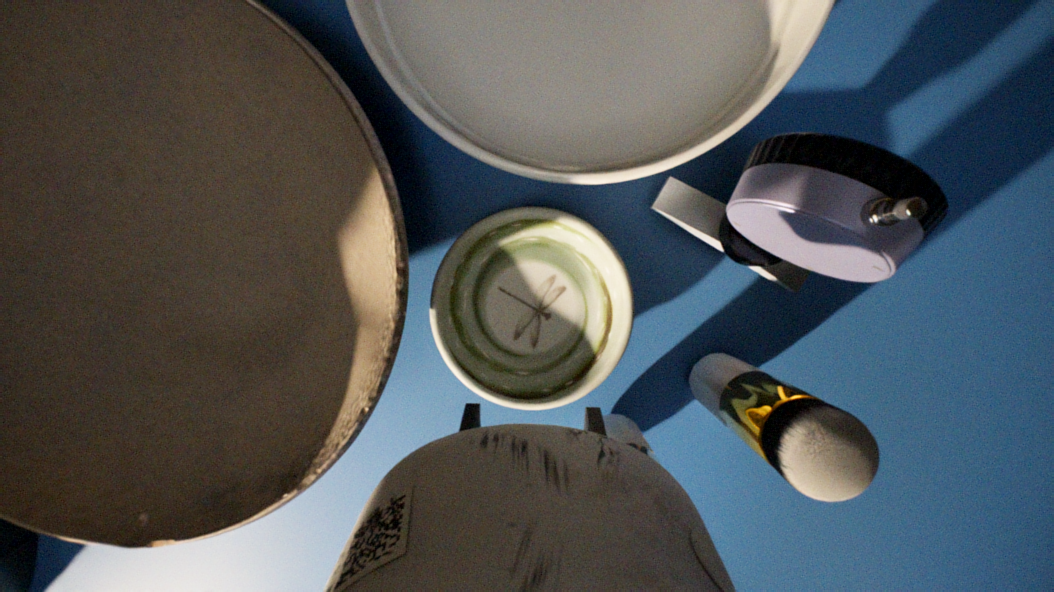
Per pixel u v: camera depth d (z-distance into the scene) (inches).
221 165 8.19
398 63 7.54
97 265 8.26
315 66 5.95
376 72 8.63
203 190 8.50
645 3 8.01
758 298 8.83
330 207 7.59
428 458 3.45
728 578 2.95
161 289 8.75
